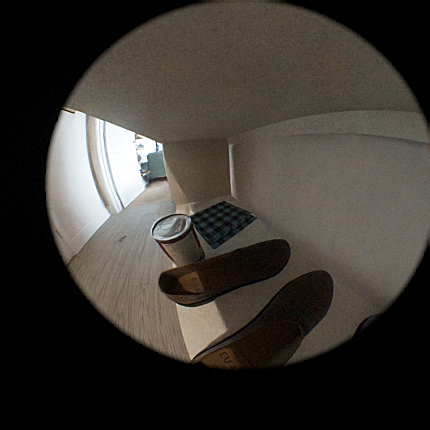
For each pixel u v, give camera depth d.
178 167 0.366
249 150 0.335
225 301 0.096
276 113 0.132
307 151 0.163
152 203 1.070
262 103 0.101
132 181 1.166
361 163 0.086
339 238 0.122
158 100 0.063
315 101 0.075
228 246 0.218
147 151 2.153
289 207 0.228
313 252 0.171
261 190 0.319
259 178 0.317
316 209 0.165
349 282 0.082
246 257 0.132
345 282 0.089
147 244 0.482
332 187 0.133
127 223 0.627
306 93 0.065
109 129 0.561
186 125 0.169
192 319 0.058
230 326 0.056
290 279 0.127
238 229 0.275
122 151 0.900
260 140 0.275
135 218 0.726
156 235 0.117
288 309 0.055
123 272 0.229
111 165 0.681
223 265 0.153
